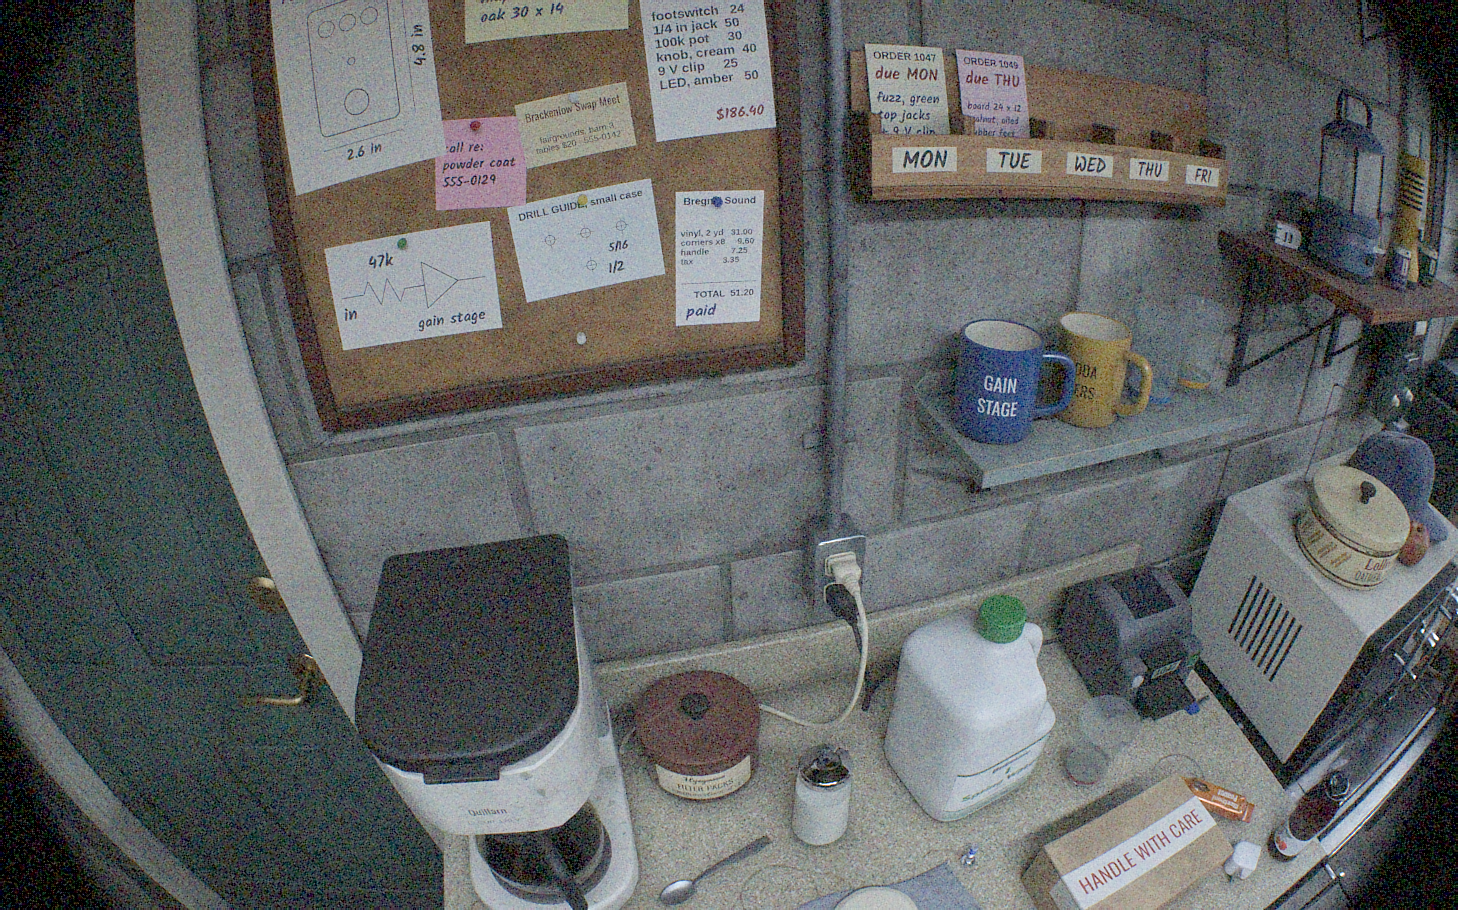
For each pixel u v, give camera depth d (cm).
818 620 88.0
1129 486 90.3
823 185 62.4
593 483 72.1
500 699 47.7
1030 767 69.4
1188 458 91.9
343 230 53.3
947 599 89.5
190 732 85.4
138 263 54.3
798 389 72.1
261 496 62.3
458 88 50.2
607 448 70.5
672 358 65.1
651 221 59.2
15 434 56.3
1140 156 60.9
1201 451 92.0
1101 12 57.5
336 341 57.7
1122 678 74.0
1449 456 95.9
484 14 47.5
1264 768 64.0
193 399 63.0
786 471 76.2
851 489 79.2
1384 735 64.5
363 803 100.9
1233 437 92.0
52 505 62.4
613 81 52.9
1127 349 63.4
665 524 76.2
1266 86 64.3
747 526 78.6
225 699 83.5
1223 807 59.7
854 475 78.4
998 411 63.7
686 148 56.9
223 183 49.2
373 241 54.2
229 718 85.4
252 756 90.4
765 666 87.1
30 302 50.7
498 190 55.0
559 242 58.4
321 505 66.5
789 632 86.6
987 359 62.0
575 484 71.7
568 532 74.2
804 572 81.8
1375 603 58.5
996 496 84.6
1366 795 57.6
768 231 61.8
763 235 61.9
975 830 67.5
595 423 69.0
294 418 61.6
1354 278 57.4
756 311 65.2
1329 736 61.3
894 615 87.9
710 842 69.6
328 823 101.8
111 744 84.2
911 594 89.5
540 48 50.2
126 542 68.3
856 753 79.2
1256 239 70.4
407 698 47.3
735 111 55.9
